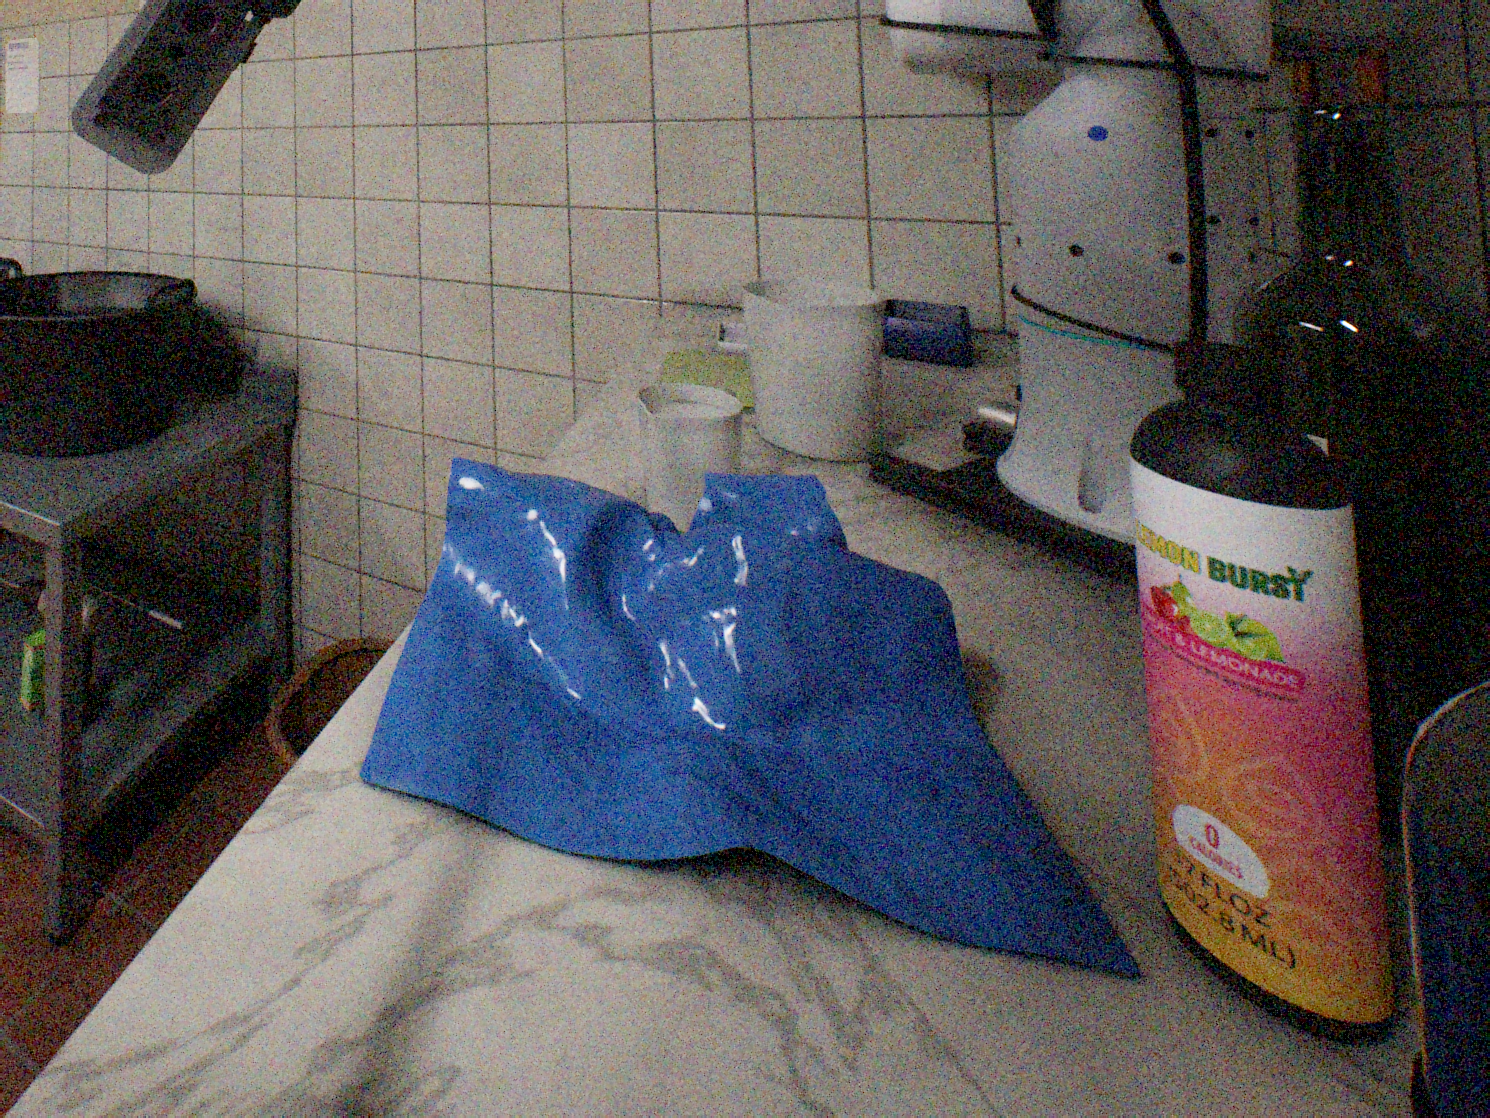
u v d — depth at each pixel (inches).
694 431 21.39
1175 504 10.61
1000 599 18.46
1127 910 11.18
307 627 62.91
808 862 11.40
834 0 45.76
